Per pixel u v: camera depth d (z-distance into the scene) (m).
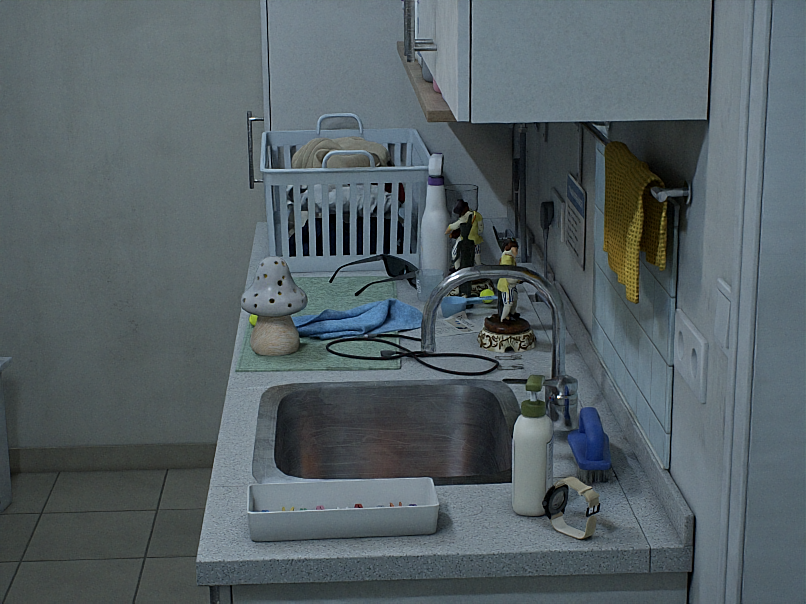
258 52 4.577
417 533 2.163
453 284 2.508
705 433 2.053
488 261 3.667
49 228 4.682
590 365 2.853
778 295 1.784
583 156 2.980
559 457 2.447
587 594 2.156
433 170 3.370
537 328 3.132
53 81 4.569
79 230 4.688
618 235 2.306
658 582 2.157
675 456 2.236
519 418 2.220
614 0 1.947
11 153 4.618
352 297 3.353
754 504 1.850
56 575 4.161
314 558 2.101
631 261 2.174
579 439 2.420
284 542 2.147
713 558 2.025
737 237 1.817
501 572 2.119
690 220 2.112
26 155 4.622
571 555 2.118
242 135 4.638
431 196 3.403
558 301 2.525
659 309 2.284
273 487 2.232
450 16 2.045
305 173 3.511
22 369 4.791
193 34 4.554
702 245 2.047
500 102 1.973
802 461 1.839
